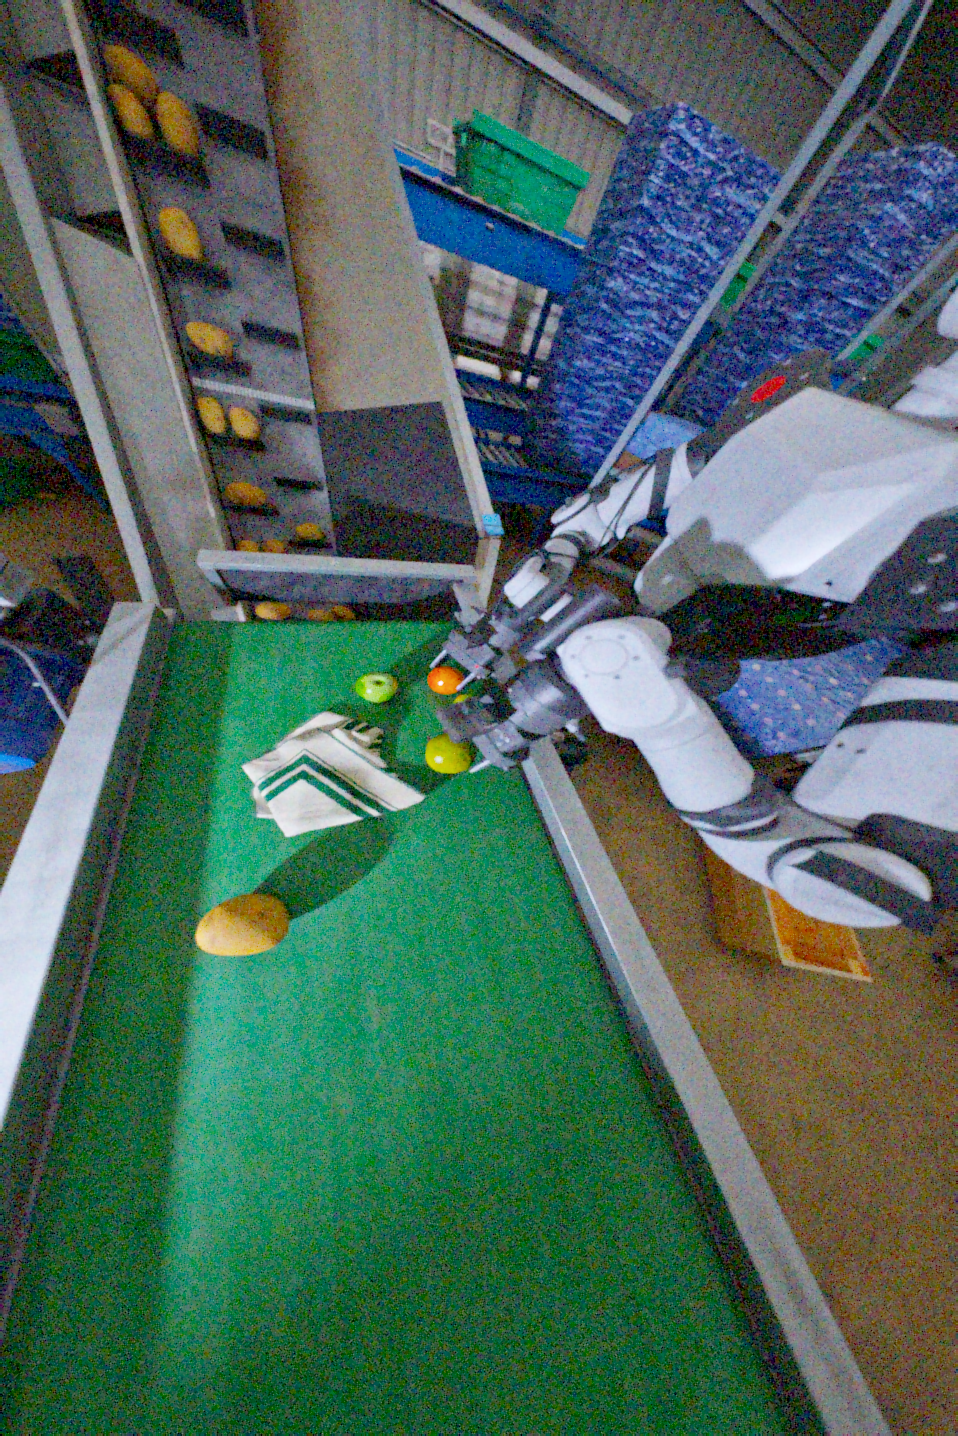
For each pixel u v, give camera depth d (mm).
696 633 402
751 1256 306
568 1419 265
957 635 233
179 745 494
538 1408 264
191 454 887
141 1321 249
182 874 407
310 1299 269
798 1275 306
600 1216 328
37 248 647
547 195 1566
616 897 467
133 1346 243
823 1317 295
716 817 246
